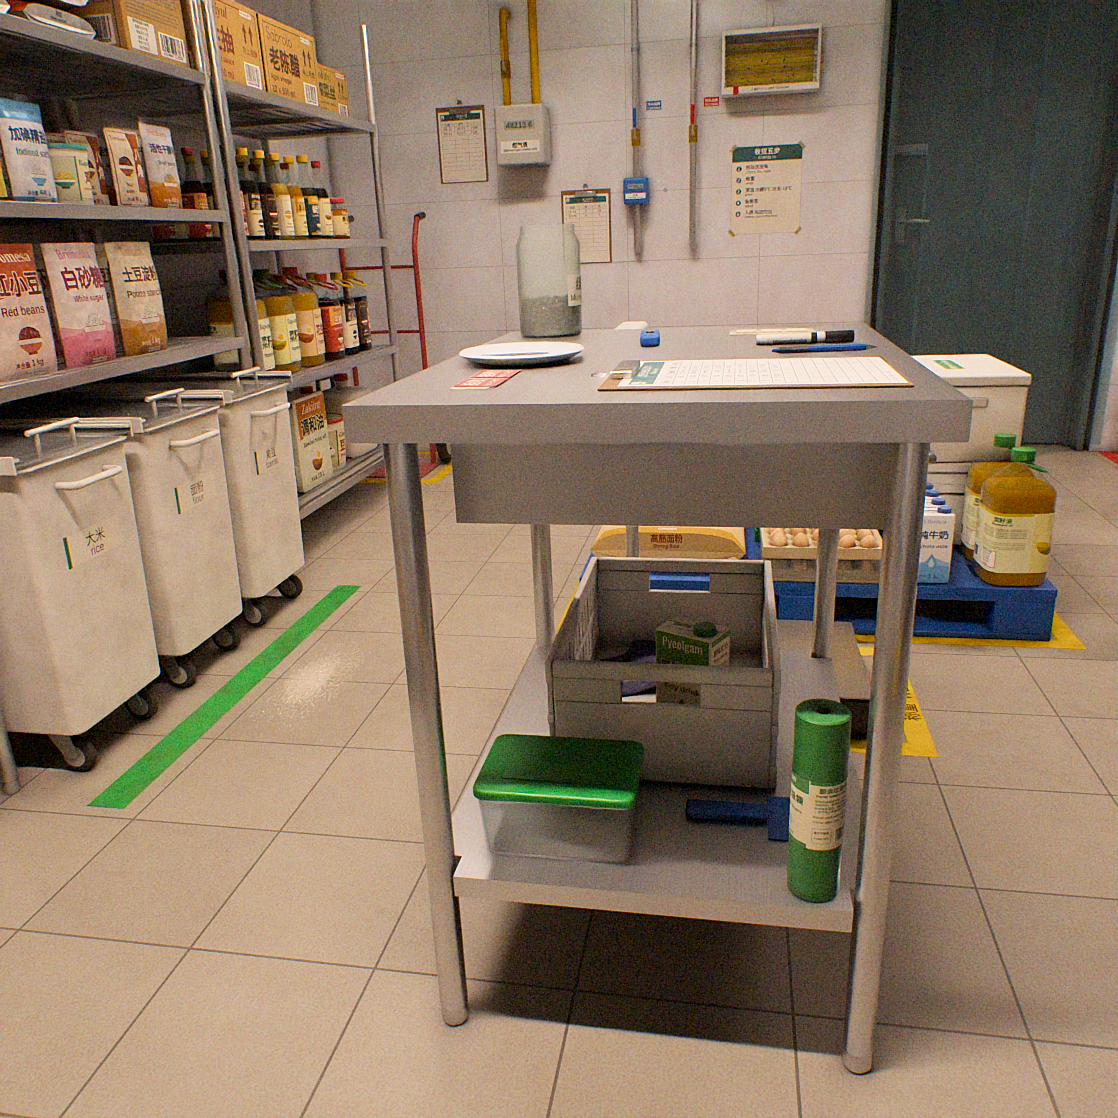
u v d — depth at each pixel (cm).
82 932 146.4
